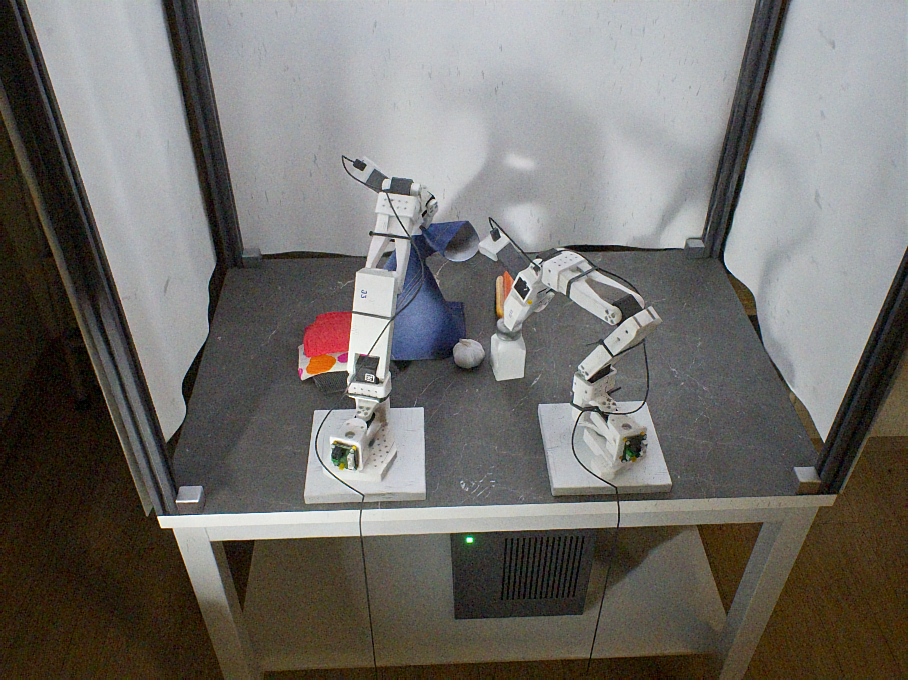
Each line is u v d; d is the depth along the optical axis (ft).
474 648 4.901
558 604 4.985
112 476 6.902
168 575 6.169
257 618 5.046
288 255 5.414
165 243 3.973
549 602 4.966
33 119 2.456
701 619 5.053
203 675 5.571
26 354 7.463
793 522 3.894
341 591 5.193
